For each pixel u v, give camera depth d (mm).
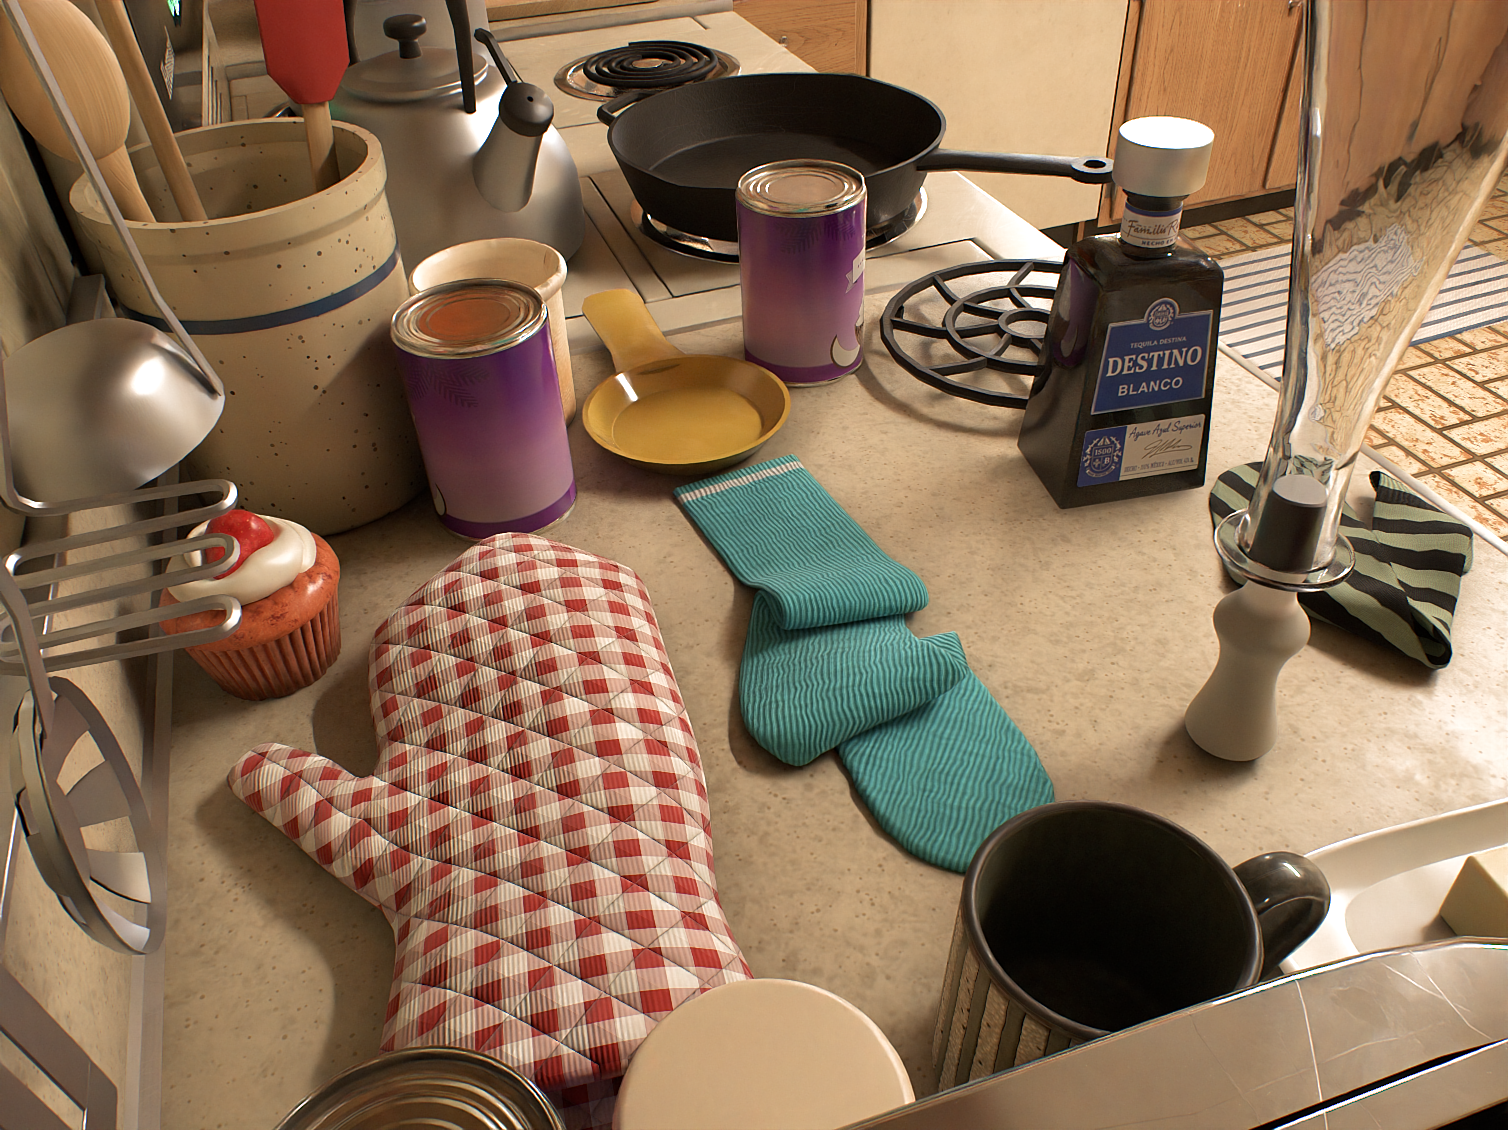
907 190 875
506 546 531
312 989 409
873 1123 175
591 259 886
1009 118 2580
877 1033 288
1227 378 699
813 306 676
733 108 1020
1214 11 2587
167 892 443
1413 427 2288
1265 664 436
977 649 528
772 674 508
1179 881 346
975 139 2581
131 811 331
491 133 747
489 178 766
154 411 413
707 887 402
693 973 362
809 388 708
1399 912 409
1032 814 345
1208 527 590
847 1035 288
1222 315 2656
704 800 438
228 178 609
